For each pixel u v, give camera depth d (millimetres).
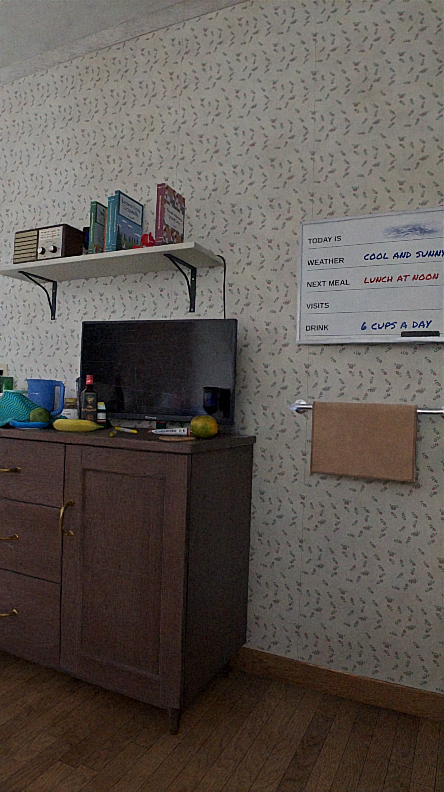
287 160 1667
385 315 1509
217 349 1602
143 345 1680
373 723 1395
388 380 1509
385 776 1181
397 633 1473
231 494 1515
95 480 1399
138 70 1945
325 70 1618
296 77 1661
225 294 1751
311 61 1640
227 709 1450
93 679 1380
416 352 1477
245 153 1734
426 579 1444
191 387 1625
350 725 1386
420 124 1487
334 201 1595
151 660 1305
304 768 1208
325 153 1612
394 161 1518
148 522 1317
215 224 1776
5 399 1630
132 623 1330
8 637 1525
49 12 1878
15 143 2226
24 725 1328
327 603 1566
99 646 1377
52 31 1986
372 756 1255
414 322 1472
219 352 1600
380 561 1502
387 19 1535
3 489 1548
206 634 1386
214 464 1405
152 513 1314
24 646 1495
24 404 1638
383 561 1498
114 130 1984
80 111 2066
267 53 1709
